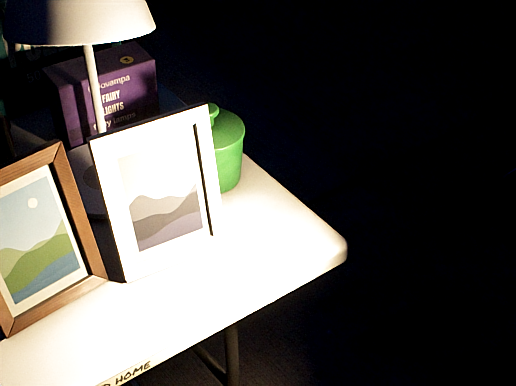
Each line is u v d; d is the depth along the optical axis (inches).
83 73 43.41
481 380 72.08
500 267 82.23
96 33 33.20
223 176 42.84
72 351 36.12
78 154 45.11
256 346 74.08
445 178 92.14
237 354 48.83
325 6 119.96
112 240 41.23
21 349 36.12
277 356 73.33
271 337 74.88
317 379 71.64
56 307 37.51
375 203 88.71
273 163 93.17
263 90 103.74
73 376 35.16
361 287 79.70
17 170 32.64
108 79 43.75
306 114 100.26
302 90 104.00
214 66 107.44
